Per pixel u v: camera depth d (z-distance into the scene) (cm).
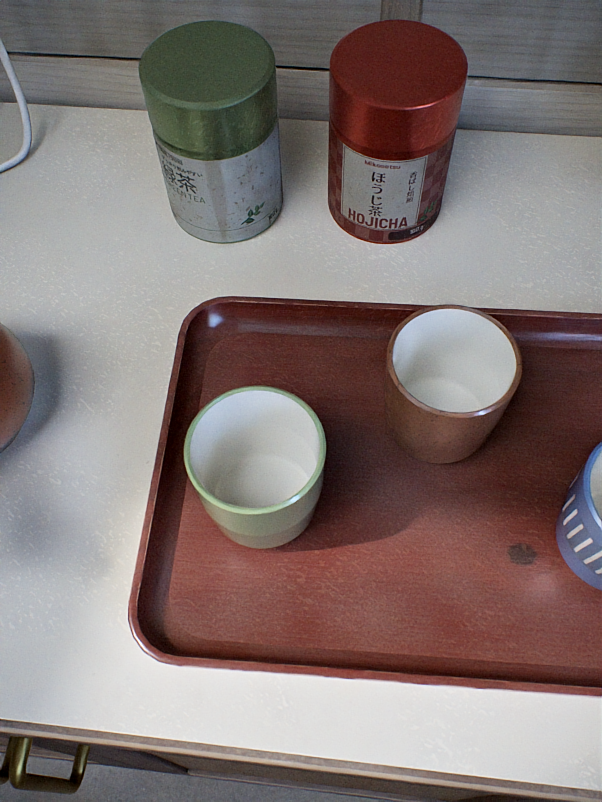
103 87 59.8
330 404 46.2
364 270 51.9
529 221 53.8
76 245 53.6
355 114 44.2
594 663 38.4
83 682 38.9
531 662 38.5
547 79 54.9
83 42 56.4
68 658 39.5
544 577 40.6
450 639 39.1
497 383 41.6
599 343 47.8
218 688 38.6
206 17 53.5
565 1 49.7
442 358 43.8
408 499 43.0
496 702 38.0
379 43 45.3
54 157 58.0
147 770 100.9
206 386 47.0
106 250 53.3
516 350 38.5
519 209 54.4
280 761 37.1
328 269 52.0
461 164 56.8
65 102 61.6
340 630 39.4
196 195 49.3
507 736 37.2
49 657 39.6
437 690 38.3
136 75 58.5
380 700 38.2
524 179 55.9
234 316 48.9
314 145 58.1
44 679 39.0
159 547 41.3
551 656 38.6
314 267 52.1
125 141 58.8
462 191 55.4
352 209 50.9
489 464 44.0
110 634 40.1
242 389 37.7
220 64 44.7
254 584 40.7
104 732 37.9
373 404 46.1
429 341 42.4
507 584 40.5
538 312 47.2
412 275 51.6
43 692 38.7
